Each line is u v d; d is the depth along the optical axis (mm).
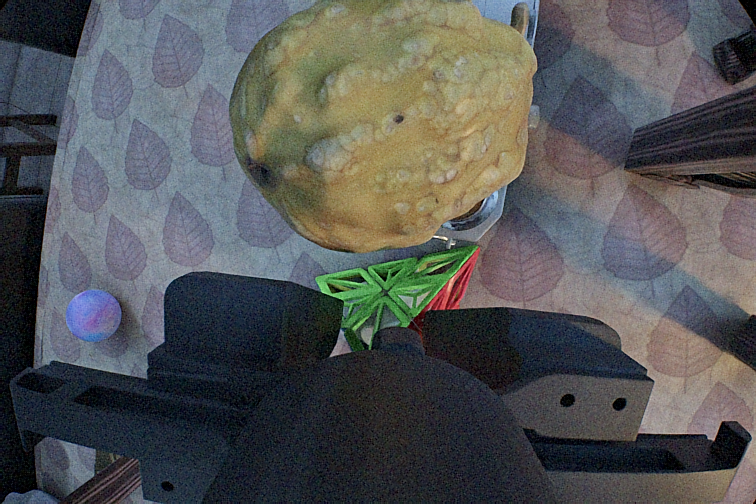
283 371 77
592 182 176
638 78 162
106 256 261
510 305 196
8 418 341
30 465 378
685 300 173
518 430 57
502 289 195
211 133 222
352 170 73
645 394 75
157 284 252
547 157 179
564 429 77
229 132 219
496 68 69
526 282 192
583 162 176
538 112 128
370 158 72
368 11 69
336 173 72
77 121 249
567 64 170
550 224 184
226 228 231
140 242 250
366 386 53
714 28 148
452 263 200
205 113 221
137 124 235
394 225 86
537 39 171
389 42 68
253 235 227
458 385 58
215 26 210
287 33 69
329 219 85
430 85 66
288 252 223
